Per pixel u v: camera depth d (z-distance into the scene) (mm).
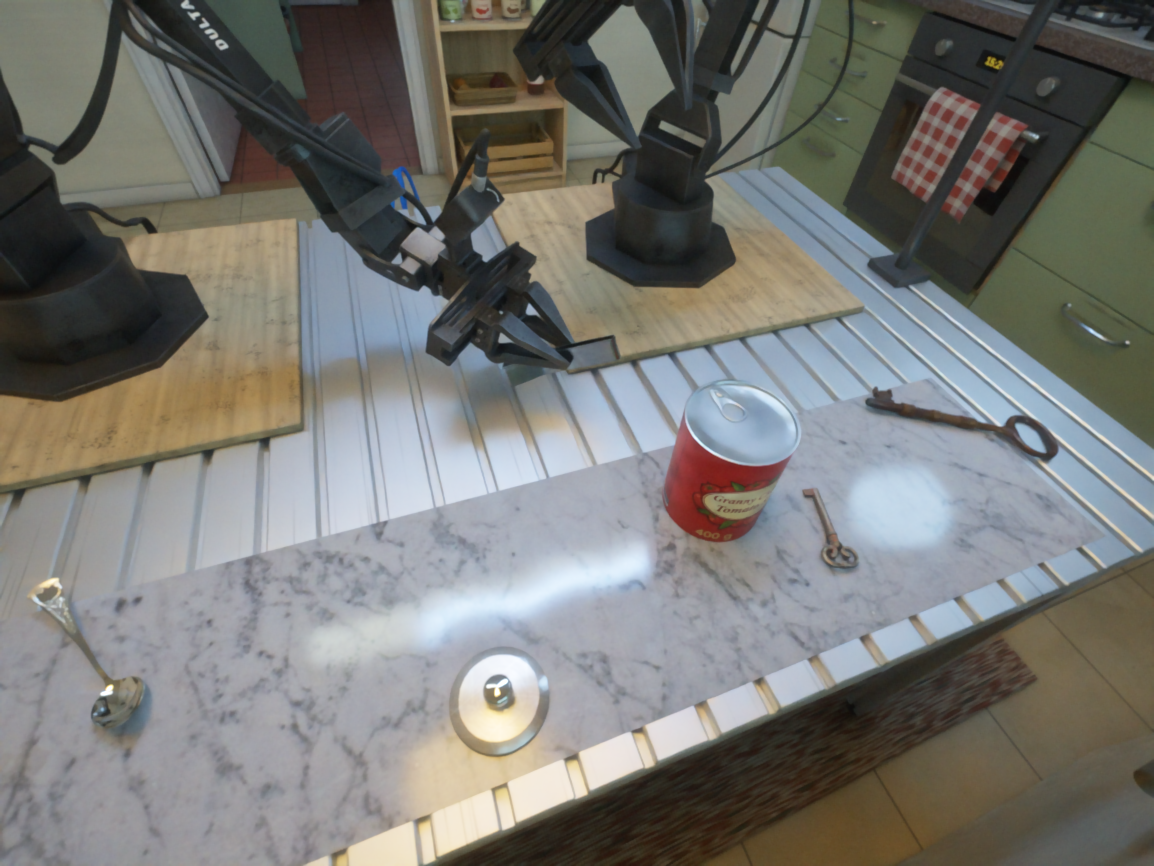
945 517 490
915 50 1614
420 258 478
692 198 672
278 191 2406
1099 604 1281
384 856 312
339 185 459
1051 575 462
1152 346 1286
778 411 419
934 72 1576
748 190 917
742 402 424
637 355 606
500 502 475
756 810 971
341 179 459
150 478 487
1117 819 583
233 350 570
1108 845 527
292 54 2996
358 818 322
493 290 503
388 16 4488
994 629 738
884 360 637
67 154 429
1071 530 487
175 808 321
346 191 464
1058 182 1387
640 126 2802
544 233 763
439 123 2392
